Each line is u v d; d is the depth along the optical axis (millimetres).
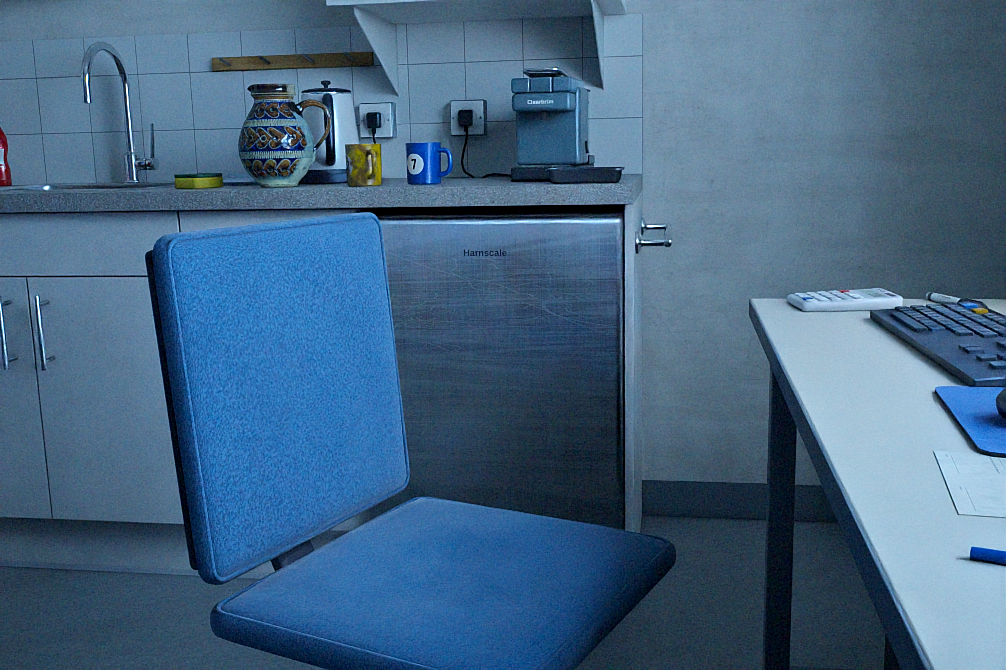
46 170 2880
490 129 2657
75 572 2491
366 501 1503
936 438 863
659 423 2732
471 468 2183
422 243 2111
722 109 2560
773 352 1243
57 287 2308
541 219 2065
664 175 2613
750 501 2724
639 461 2551
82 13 2786
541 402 2132
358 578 1275
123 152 2833
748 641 2071
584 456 2138
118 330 2303
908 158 2510
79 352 2329
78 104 2829
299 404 1373
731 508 2736
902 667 541
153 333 2291
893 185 2527
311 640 1154
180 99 2779
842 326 1384
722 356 2672
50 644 2127
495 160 2670
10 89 2854
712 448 2721
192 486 1230
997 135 2468
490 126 2656
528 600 1217
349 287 1461
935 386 1042
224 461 1253
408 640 1128
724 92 2552
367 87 2690
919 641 518
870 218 2550
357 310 1480
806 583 2334
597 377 2103
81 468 2383
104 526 2475
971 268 2533
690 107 2572
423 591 1258
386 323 1541
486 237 2087
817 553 2501
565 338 2099
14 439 2398
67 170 2870
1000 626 531
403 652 1112
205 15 2731
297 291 1371
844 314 1478
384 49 2540
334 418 1428
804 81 2517
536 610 1186
